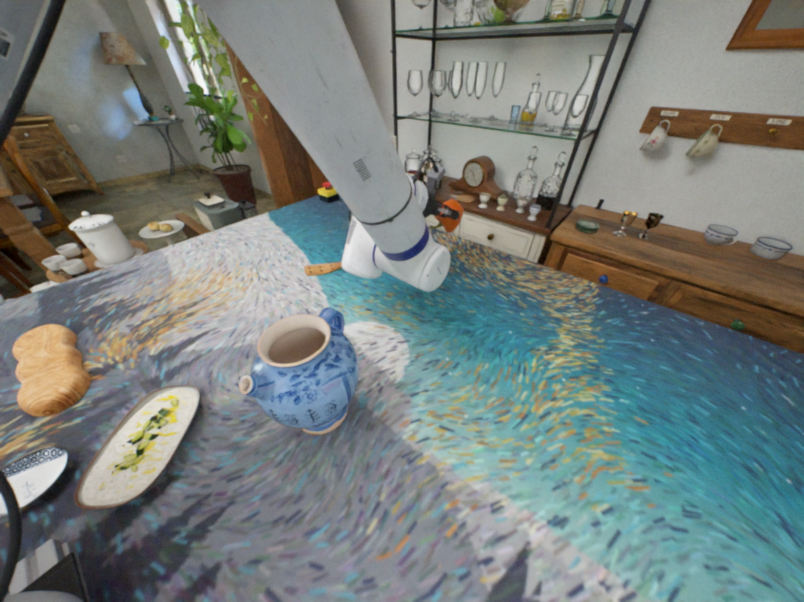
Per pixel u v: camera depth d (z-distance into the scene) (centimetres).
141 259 94.4
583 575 36.6
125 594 35.0
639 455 48.0
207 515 41.2
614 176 128.5
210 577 36.2
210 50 282.8
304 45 22.3
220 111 245.3
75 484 44.1
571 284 85.4
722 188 109.2
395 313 74.9
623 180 127.2
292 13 20.7
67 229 214.0
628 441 49.7
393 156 34.9
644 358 63.9
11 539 20.6
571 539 39.4
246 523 40.5
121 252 116.4
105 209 333.1
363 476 45.2
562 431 51.0
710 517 41.4
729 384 58.8
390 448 48.6
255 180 364.3
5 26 20.1
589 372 60.9
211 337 67.9
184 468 45.9
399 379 59.2
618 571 36.9
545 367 61.8
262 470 45.8
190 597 34.9
